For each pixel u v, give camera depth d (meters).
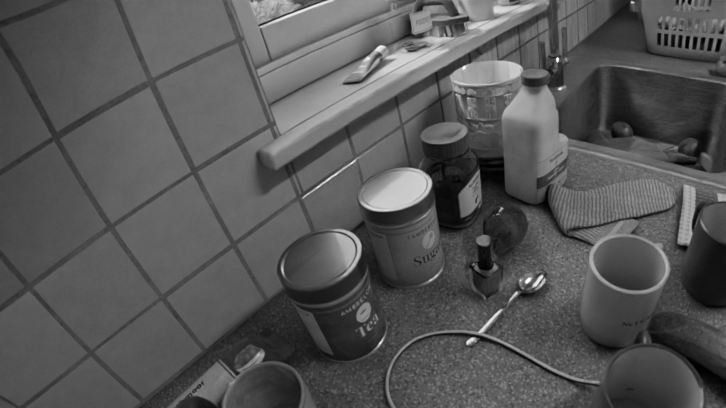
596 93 0.986
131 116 0.357
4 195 0.284
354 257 0.391
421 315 0.472
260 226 0.509
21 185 0.294
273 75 0.588
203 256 0.461
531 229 0.542
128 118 0.355
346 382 0.421
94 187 0.348
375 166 0.629
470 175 0.532
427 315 0.470
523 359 0.390
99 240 0.365
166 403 0.440
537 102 0.503
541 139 0.512
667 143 0.931
